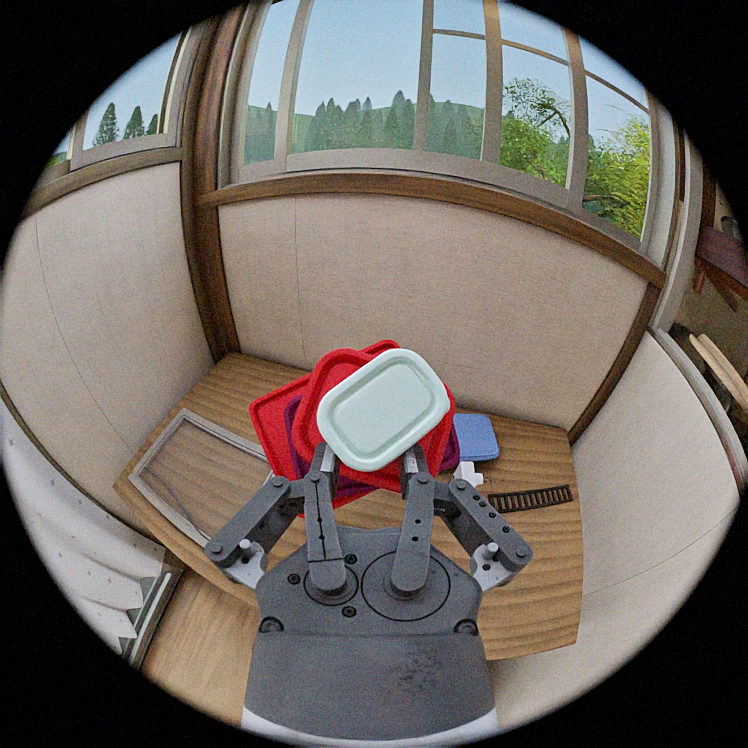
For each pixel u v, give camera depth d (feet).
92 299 1.077
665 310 1.130
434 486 0.382
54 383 0.768
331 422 0.467
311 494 0.359
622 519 1.088
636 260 1.094
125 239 1.229
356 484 0.815
